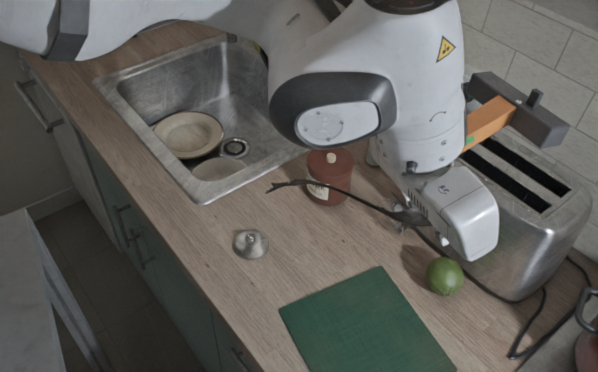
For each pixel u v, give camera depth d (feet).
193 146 4.529
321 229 3.234
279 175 3.555
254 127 4.767
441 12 1.274
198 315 4.092
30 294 2.832
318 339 2.707
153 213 3.287
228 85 5.026
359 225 3.265
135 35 4.731
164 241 3.181
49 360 2.576
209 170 4.170
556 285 2.994
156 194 3.401
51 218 7.067
